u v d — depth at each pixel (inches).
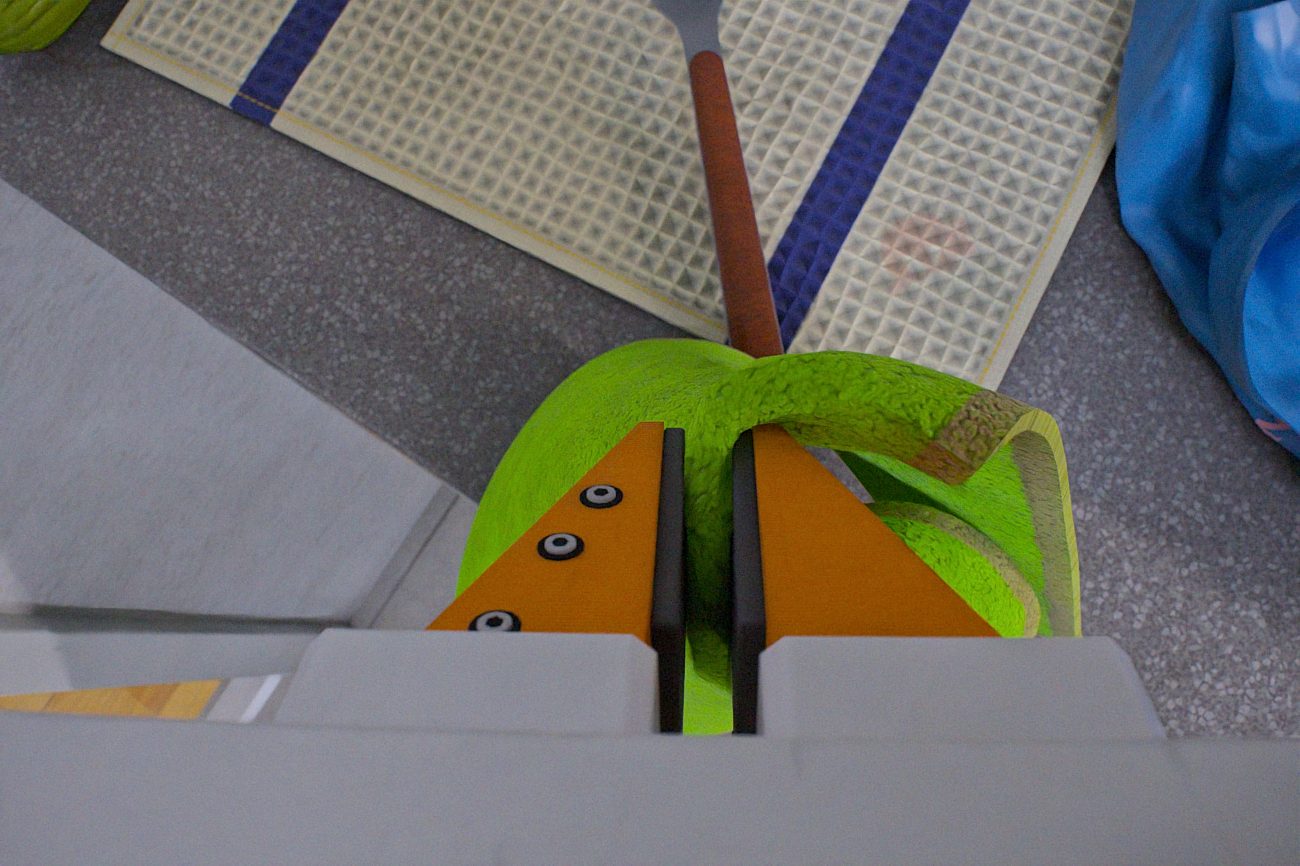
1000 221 11.01
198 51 12.51
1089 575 10.30
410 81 12.10
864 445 3.86
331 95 12.18
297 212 12.06
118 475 25.51
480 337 11.50
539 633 2.53
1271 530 10.19
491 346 11.47
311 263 11.90
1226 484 10.33
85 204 12.40
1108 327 10.78
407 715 2.31
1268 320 9.61
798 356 3.64
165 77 12.64
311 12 12.45
